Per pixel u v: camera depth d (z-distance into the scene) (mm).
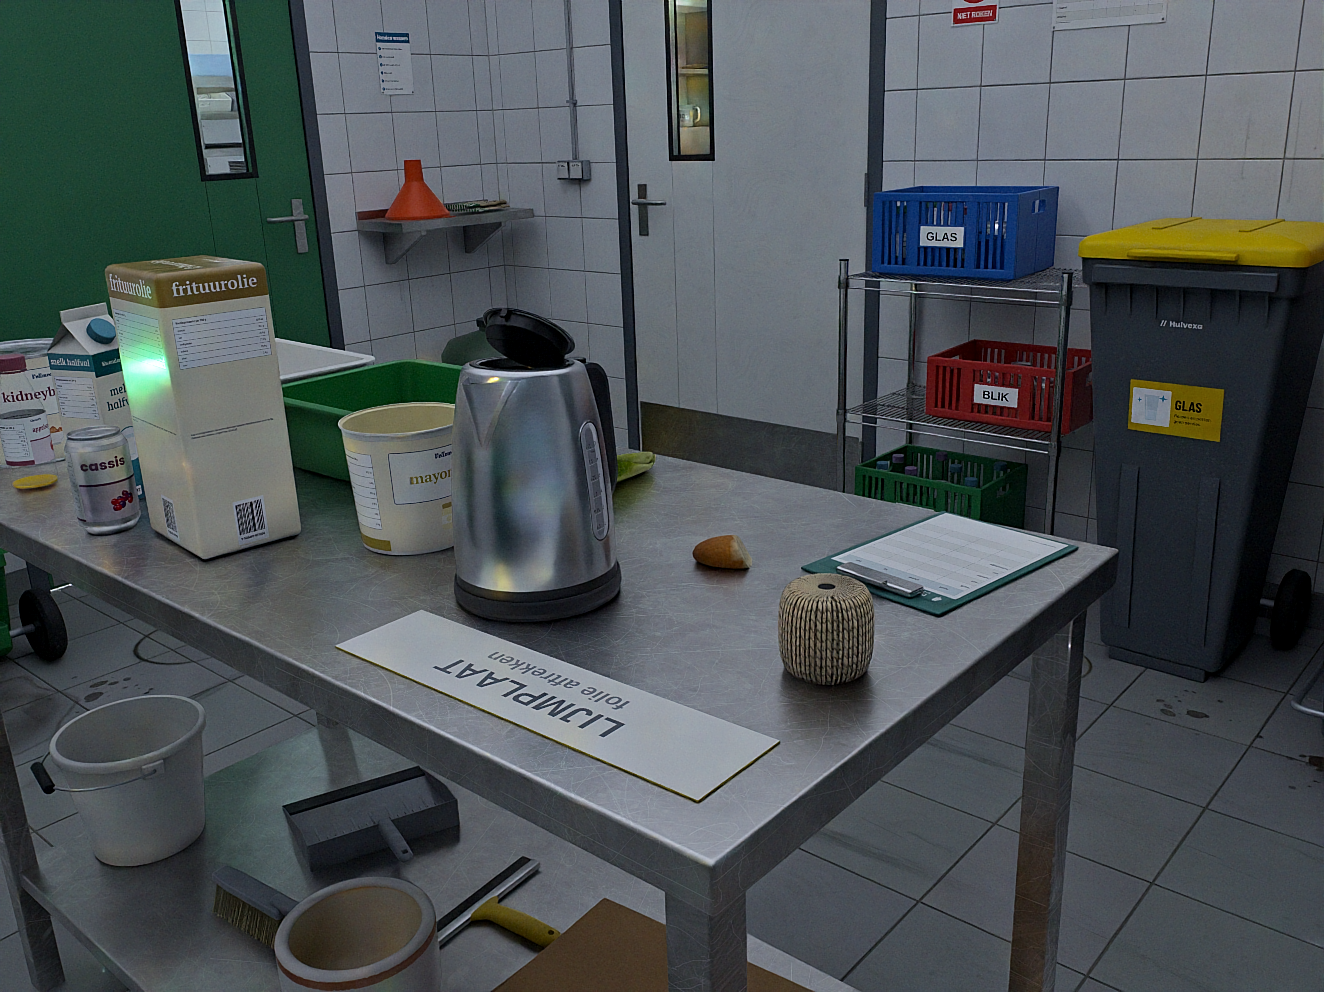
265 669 1016
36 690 2943
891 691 894
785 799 757
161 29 3526
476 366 1017
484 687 919
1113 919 1978
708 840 717
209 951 1635
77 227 3444
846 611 884
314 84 3941
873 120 3476
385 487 1187
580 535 1034
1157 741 2523
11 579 3472
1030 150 3196
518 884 1756
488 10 4413
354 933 1532
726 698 892
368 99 4109
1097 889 2055
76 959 1971
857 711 866
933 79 3327
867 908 2027
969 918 1992
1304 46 2713
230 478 1215
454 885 1759
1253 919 1965
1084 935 1942
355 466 1197
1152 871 2097
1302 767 2406
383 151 4193
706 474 1454
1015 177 3243
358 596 1112
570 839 782
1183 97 2911
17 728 2755
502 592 1035
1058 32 3068
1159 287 2504
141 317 1175
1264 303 2391
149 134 3555
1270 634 3007
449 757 856
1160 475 2659
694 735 836
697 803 757
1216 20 2819
